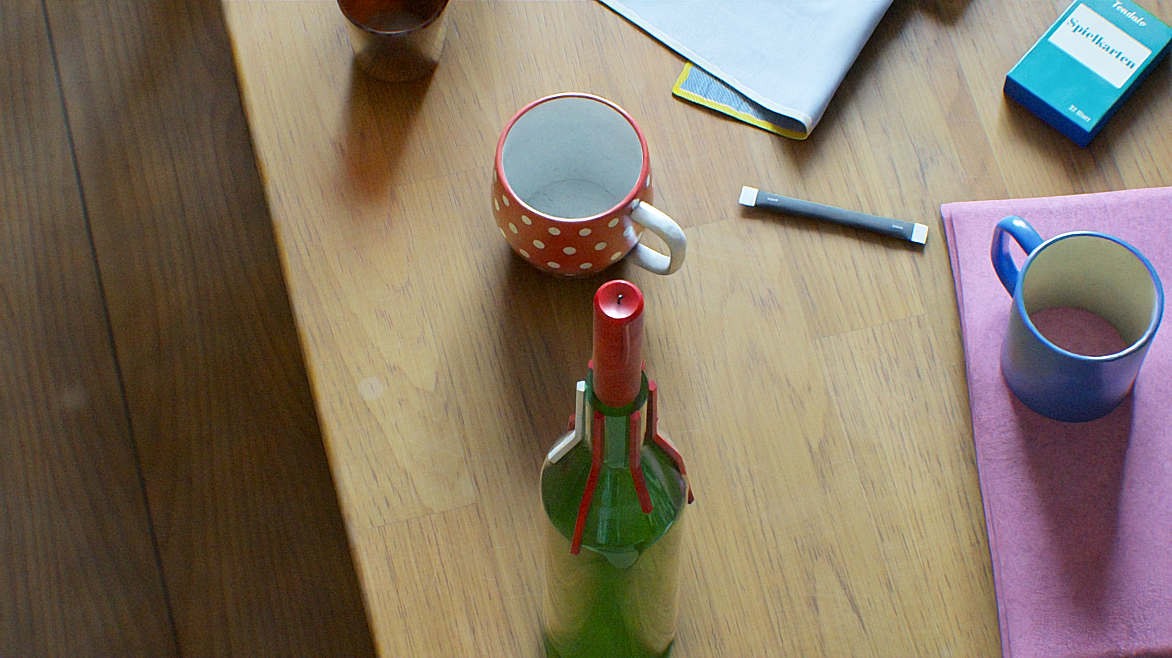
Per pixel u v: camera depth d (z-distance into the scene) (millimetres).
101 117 2331
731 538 1689
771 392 1729
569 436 1455
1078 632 1651
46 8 2375
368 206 1783
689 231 1776
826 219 1773
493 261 1767
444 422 1721
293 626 2145
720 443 1715
